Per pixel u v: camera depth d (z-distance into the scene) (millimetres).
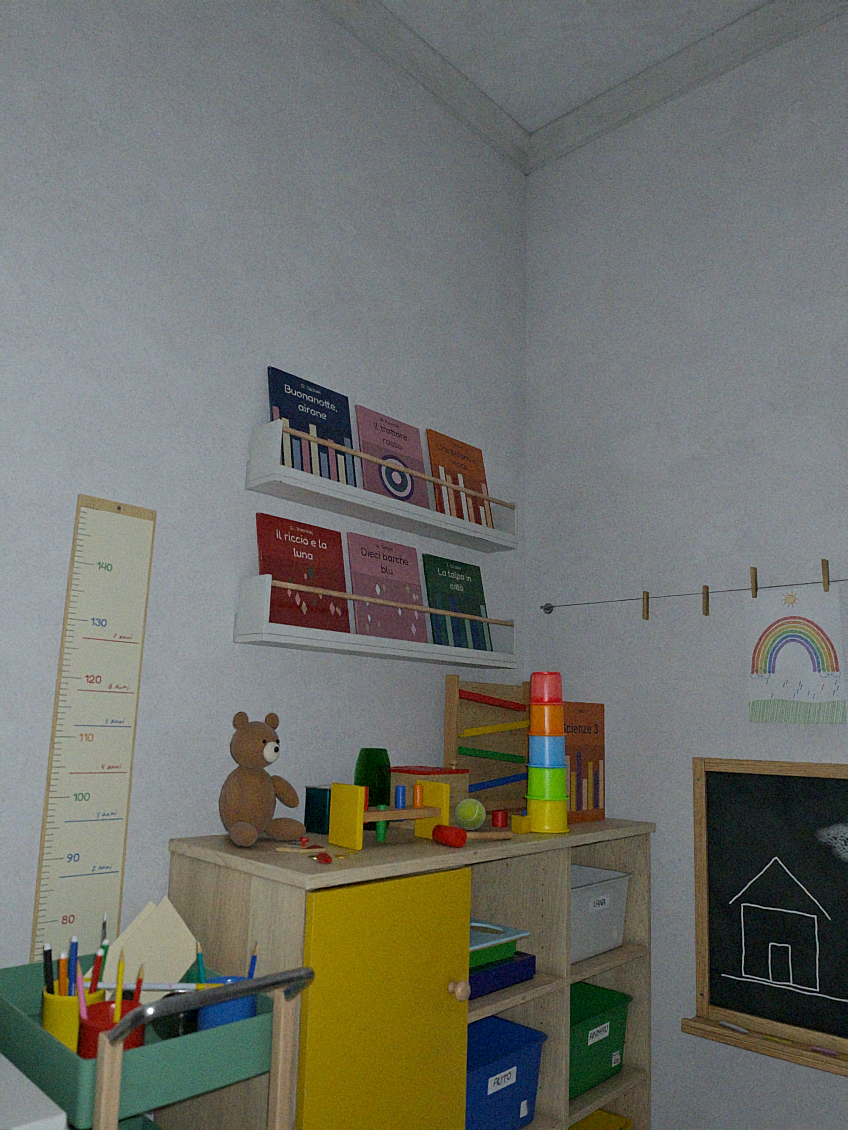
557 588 2257
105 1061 875
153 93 1604
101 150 1506
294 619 1650
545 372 2414
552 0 2031
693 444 2036
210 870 1346
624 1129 1743
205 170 1679
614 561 2143
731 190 2072
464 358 2253
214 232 1680
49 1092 924
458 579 2096
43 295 1396
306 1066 1114
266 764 1470
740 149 2071
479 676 2145
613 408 2224
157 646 1484
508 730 2122
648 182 2261
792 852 1699
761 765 1767
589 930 1748
